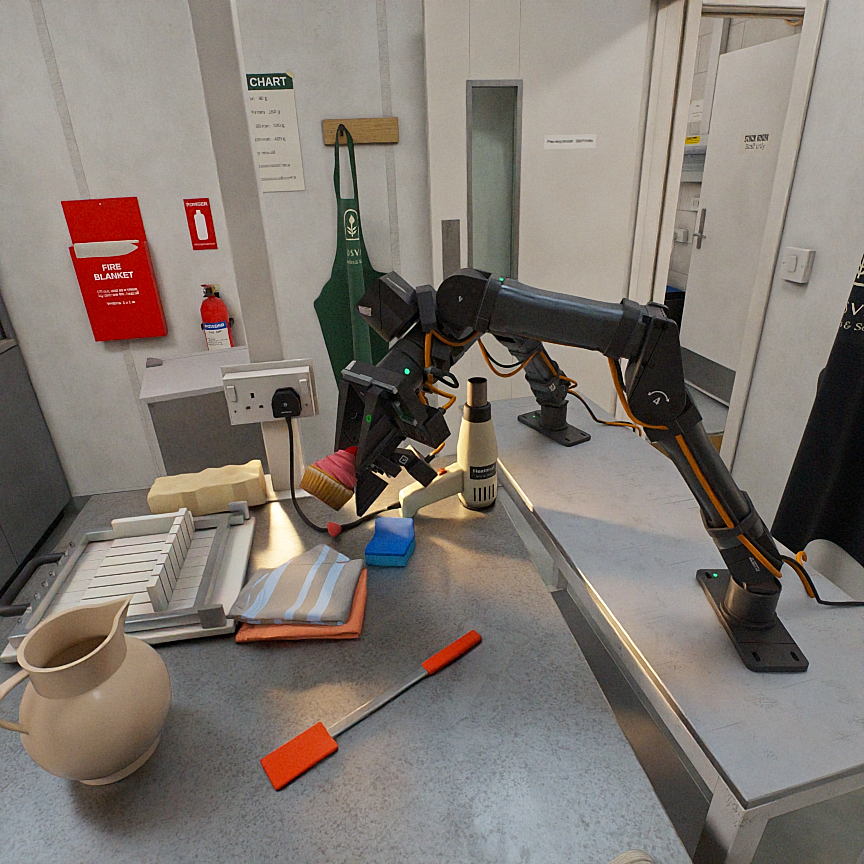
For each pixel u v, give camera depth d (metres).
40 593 0.792
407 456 0.930
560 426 1.307
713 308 3.621
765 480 1.745
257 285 0.931
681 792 1.105
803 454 1.337
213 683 0.690
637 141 2.294
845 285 1.388
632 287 2.547
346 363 2.635
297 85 2.143
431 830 0.526
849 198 1.348
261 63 2.093
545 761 0.584
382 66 2.161
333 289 2.465
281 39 2.072
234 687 0.684
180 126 2.134
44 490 2.442
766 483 1.742
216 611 0.737
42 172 2.119
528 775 0.571
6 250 2.208
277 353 0.984
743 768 0.575
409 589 0.835
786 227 1.554
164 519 0.930
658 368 0.613
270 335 0.969
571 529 0.972
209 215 2.278
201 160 2.194
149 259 2.287
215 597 0.804
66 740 0.515
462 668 0.699
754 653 0.702
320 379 2.653
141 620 0.738
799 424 1.585
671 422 0.637
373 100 2.207
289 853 0.511
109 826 0.536
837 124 1.355
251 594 0.810
